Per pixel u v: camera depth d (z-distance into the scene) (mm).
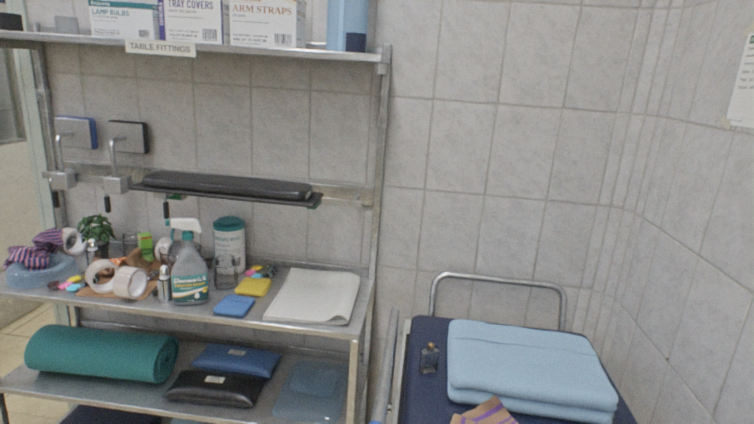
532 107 1475
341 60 1362
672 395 1181
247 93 1566
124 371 1544
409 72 1486
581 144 1488
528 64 1439
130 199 1729
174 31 1334
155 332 1869
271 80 1544
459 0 1411
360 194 1604
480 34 1430
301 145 1595
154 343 1581
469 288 1673
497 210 1580
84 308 1894
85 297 1424
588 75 1428
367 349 1759
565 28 1398
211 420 1471
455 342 1273
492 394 1135
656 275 1315
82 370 1558
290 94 1550
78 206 1763
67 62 1608
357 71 1504
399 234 1646
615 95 1435
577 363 1207
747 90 1008
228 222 1591
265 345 1826
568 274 1615
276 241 1709
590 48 1406
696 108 1196
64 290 1457
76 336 1595
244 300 1437
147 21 1337
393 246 1661
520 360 1202
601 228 1551
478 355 1209
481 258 1635
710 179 1110
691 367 1114
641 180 1441
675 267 1223
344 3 1265
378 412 795
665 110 1348
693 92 1217
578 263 1600
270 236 1706
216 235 1594
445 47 1453
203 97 1587
